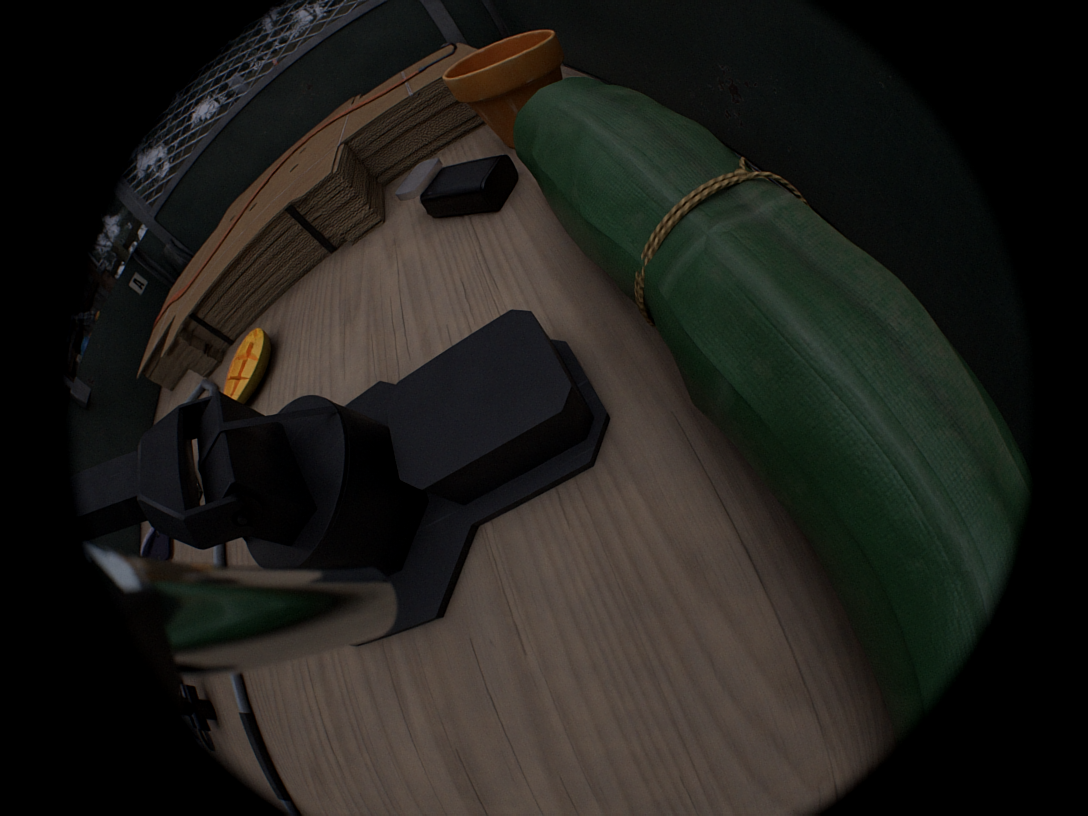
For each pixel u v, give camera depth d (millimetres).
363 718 219
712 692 166
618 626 200
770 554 187
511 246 358
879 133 139
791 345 126
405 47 643
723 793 132
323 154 464
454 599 239
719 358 150
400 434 238
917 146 114
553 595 220
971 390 87
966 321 145
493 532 249
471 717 200
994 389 133
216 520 147
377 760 200
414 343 350
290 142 723
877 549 102
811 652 155
